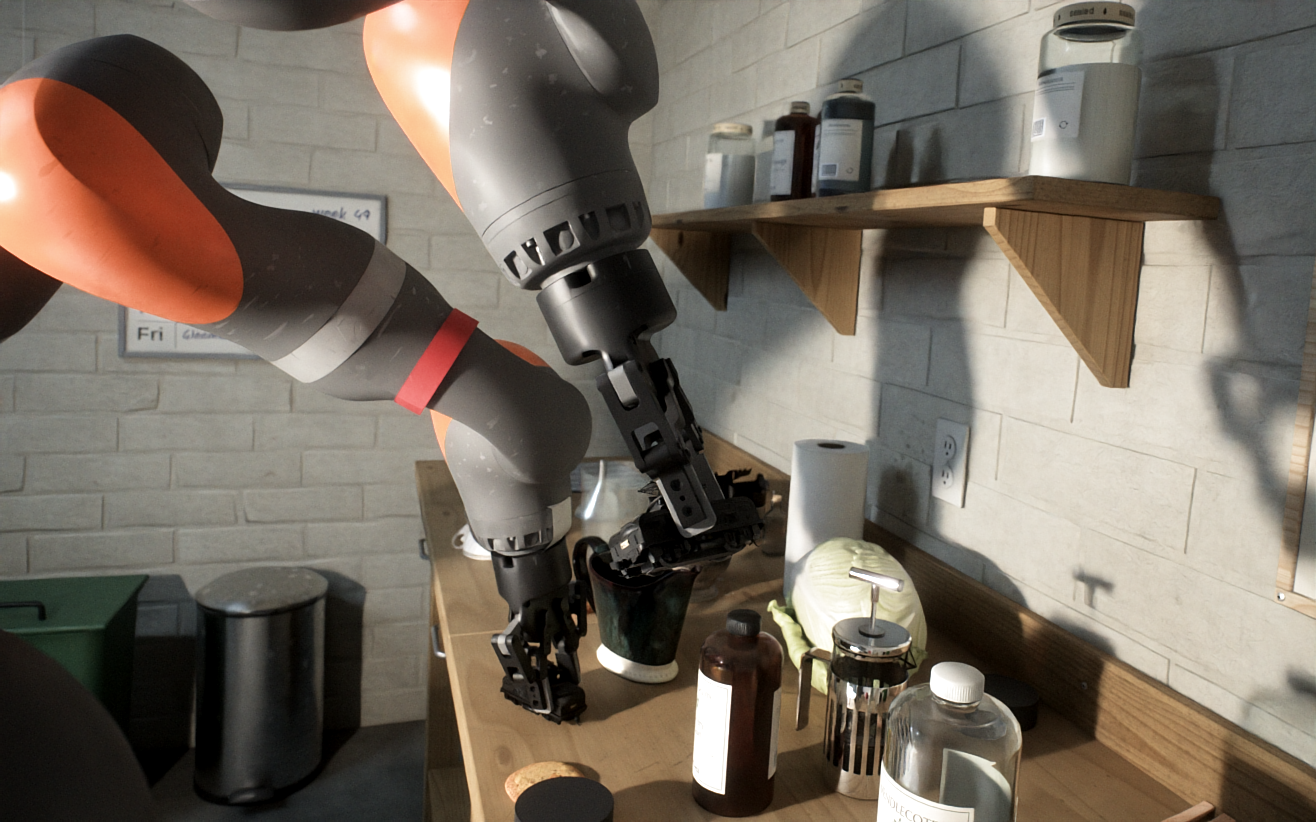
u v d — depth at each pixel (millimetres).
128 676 2124
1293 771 769
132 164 610
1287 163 811
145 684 2350
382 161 2425
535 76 504
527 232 517
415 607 2582
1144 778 905
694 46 2345
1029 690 1017
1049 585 1080
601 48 501
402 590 2565
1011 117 1166
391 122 2423
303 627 2216
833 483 1284
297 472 2430
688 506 515
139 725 2354
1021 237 899
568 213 514
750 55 1990
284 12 398
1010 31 1171
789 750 916
